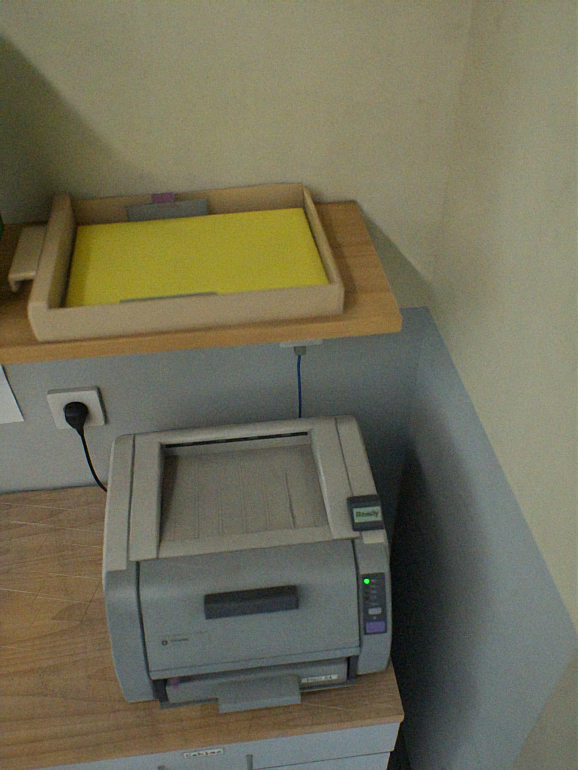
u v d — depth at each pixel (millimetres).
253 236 877
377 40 839
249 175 935
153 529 909
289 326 757
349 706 979
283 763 1051
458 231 943
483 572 961
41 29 788
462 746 1137
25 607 1100
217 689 947
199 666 894
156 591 861
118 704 985
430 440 1169
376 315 770
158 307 731
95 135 875
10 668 1026
